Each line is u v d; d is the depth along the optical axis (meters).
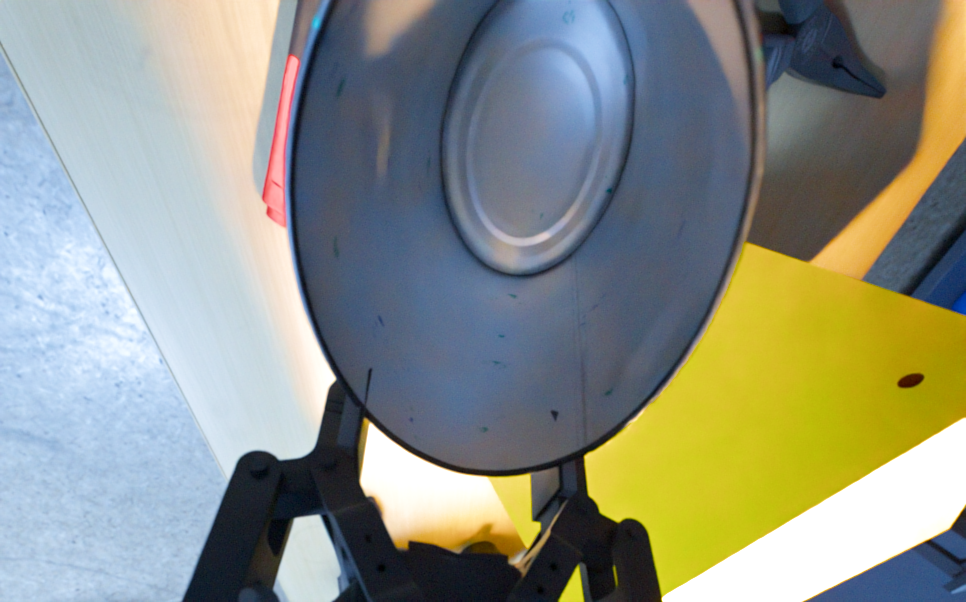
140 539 1.283
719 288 0.079
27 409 0.922
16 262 0.735
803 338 0.227
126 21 0.202
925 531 0.284
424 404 0.141
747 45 0.056
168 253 0.273
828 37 0.262
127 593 1.453
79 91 0.214
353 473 0.108
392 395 0.131
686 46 0.084
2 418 0.924
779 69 0.264
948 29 0.284
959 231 1.164
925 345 0.190
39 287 0.769
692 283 0.093
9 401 0.901
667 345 0.099
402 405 0.133
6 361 0.844
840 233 0.379
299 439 0.404
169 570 1.418
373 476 0.463
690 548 0.242
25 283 0.760
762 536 0.217
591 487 0.304
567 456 0.119
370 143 0.110
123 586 1.422
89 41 0.204
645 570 0.118
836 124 0.311
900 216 0.380
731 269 0.076
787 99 0.292
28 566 1.256
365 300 0.125
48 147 0.644
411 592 0.091
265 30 0.214
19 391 0.891
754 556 0.235
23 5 0.192
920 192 0.368
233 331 0.317
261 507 0.098
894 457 0.188
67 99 0.215
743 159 0.067
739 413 0.242
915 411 0.186
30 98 0.212
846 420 0.204
